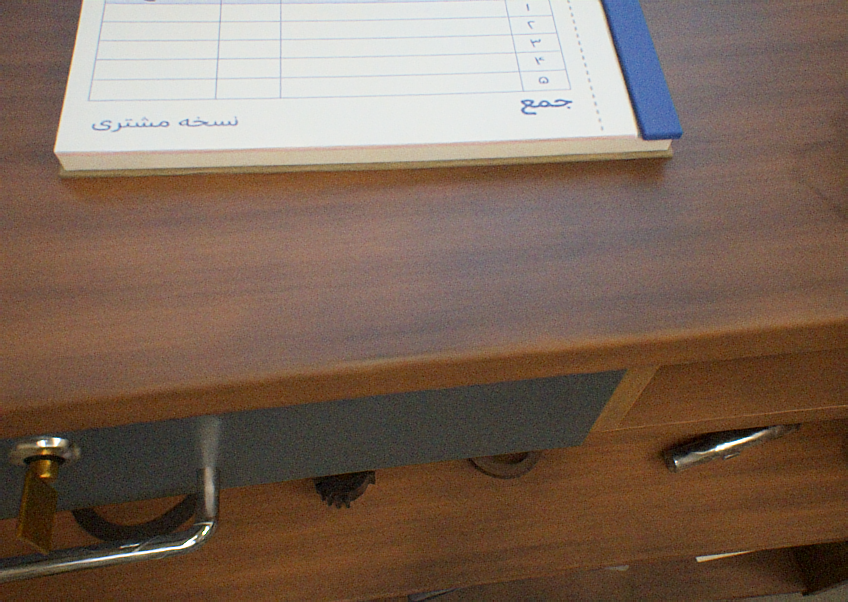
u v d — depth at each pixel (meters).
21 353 0.231
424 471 0.743
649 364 0.260
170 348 0.234
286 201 0.265
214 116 0.269
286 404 0.248
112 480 0.329
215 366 0.231
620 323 0.245
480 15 0.302
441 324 0.242
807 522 0.735
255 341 0.236
